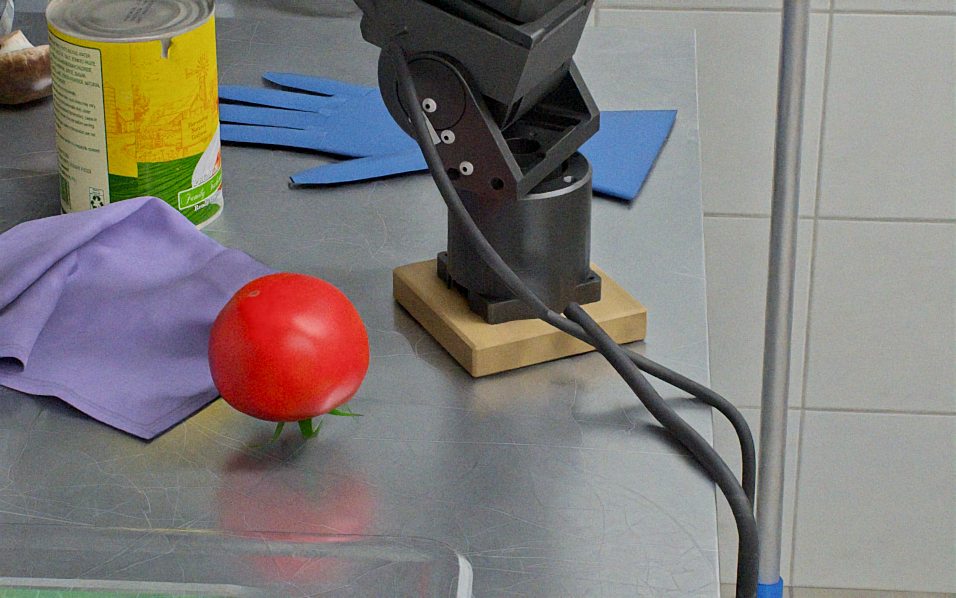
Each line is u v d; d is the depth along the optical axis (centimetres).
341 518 102.1
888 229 241.0
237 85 139.6
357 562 99.0
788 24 216.4
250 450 106.6
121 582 98.0
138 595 97.9
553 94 114.6
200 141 122.6
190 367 112.3
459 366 112.7
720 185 240.1
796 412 250.3
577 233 112.4
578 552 100.0
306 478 104.7
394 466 105.5
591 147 131.3
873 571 257.6
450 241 113.8
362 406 109.7
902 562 257.0
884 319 245.2
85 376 111.3
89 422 108.6
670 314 116.9
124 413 109.0
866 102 235.6
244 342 103.8
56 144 124.2
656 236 123.7
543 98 114.9
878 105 235.6
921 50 233.0
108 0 123.4
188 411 109.1
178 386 111.0
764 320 246.1
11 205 126.7
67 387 110.2
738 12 232.5
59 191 128.1
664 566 99.2
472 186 109.5
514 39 106.8
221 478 104.7
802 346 247.0
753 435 251.7
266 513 102.4
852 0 231.3
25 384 110.9
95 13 122.0
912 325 245.3
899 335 245.8
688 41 144.9
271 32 146.1
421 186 128.6
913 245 241.6
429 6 107.3
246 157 131.6
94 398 109.9
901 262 242.4
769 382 226.1
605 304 114.3
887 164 238.1
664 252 122.3
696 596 97.4
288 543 99.8
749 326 246.5
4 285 115.4
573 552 100.0
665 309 117.3
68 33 119.3
